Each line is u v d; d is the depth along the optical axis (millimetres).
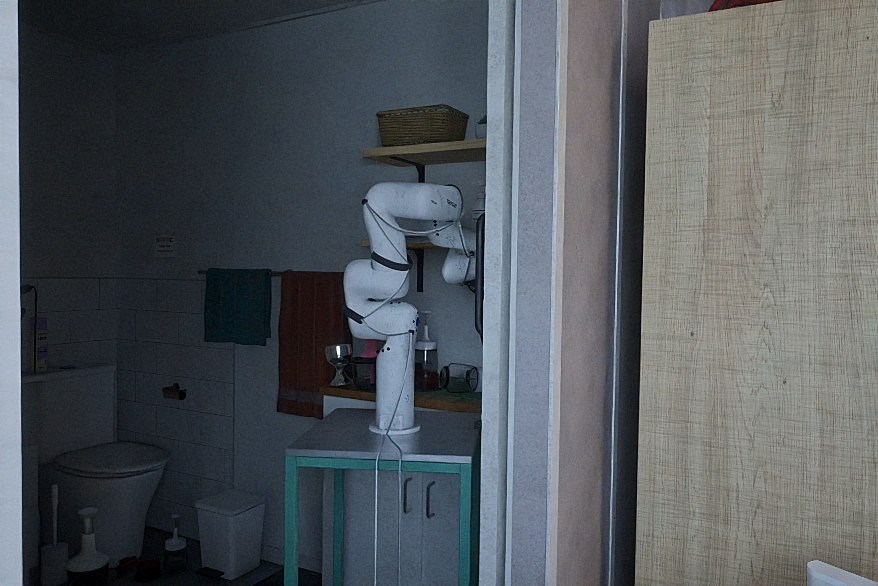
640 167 1865
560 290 1256
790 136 1393
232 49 2924
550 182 1227
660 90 1513
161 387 3190
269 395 2872
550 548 1249
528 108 1244
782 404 1412
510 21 1273
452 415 1822
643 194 1910
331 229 2695
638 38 1796
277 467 2861
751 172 1429
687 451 1504
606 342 1596
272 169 2833
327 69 2685
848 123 1344
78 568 2573
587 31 1386
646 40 1884
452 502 1986
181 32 2978
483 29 2361
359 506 2146
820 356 1377
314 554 2778
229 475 2994
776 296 1412
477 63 2375
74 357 3145
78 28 2946
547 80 1225
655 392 1534
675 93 1498
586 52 1384
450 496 1989
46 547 2660
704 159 1473
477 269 1366
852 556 1359
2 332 381
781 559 1420
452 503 1986
